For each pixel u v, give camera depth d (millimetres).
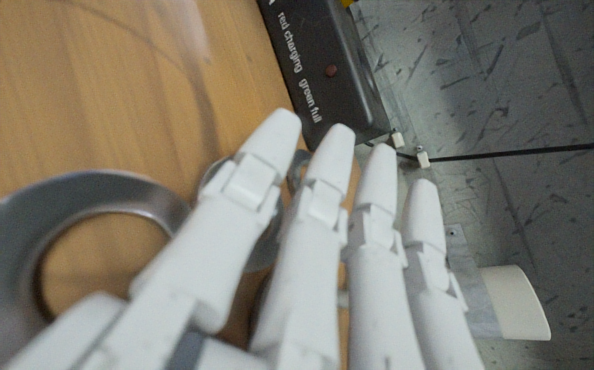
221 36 110
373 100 147
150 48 76
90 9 63
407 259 71
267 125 64
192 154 77
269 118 67
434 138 218
